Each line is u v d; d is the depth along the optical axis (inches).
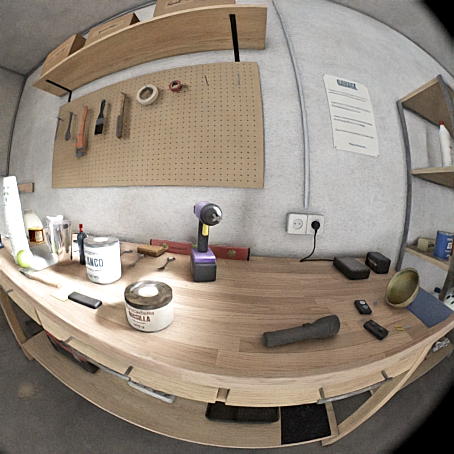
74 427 13.14
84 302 14.02
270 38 24.95
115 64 31.41
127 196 36.51
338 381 6.07
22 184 47.84
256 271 24.17
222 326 13.18
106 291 17.43
